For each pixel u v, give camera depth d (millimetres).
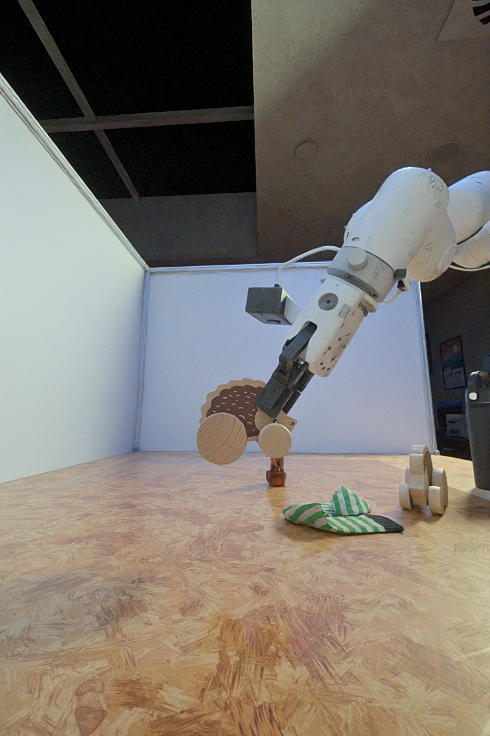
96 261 1101
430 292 4513
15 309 739
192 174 3425
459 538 378
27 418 773
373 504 529
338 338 342
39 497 569
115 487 654
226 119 2713
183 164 3291
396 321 1427
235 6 2030
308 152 2127
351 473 834
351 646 198
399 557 326
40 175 827
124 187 3621
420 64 1619
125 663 183
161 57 2318
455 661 186
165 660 186
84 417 1017
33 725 146
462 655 190
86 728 145
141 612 232
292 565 307
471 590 263
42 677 173
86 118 2731
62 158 894
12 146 735
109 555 328
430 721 149
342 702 158
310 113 1881
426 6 1392
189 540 369
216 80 2474
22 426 756
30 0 1992
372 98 1792
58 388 890
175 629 213
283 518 453
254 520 443
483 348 3764
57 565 305
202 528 410
